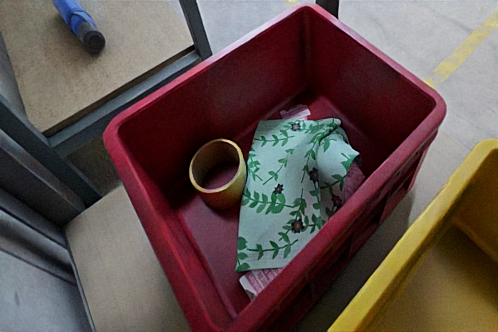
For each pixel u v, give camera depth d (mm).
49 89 632
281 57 510
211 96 447
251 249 423
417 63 921
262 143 523
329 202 446
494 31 991
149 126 399
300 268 270
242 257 420
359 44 434
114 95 631
